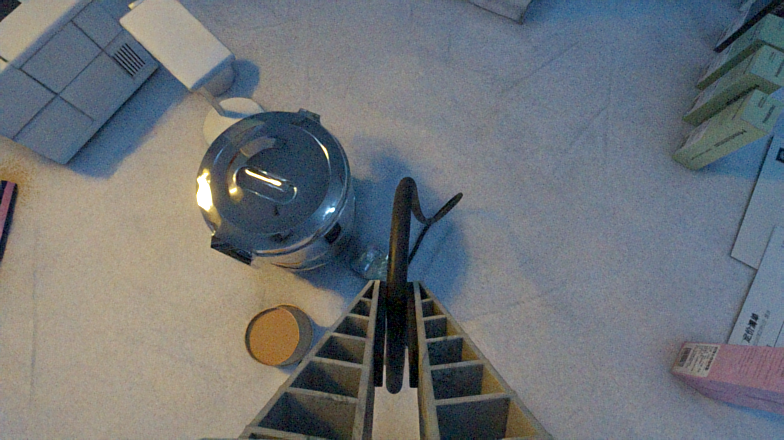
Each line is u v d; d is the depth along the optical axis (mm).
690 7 678
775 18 529
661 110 618
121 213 587
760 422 481
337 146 420
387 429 489
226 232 393
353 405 63
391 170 598
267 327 482
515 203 576
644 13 676
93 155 618
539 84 638
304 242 395
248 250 386
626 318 522
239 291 547
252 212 400
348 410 63
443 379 72
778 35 520
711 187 576
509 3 661
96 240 575
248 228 394
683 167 587
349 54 666
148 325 535
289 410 67
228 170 416
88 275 560
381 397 501
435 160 601
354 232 559
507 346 515
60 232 581
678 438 478
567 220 566
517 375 504
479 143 608
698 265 542
